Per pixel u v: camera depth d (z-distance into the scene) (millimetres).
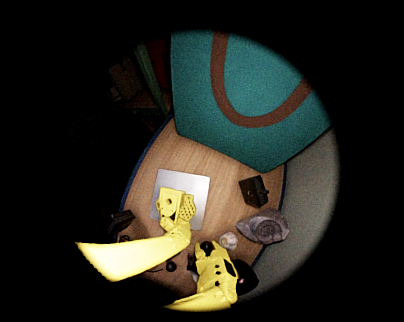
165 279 130
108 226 103
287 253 84
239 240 180
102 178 1162
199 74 89
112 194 1085
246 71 59
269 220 144
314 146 113
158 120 543
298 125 71
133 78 270
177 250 58
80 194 750
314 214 72
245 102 102
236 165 238
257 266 135
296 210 138
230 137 178
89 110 538
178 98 146
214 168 236
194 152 249
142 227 190
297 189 164
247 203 193
